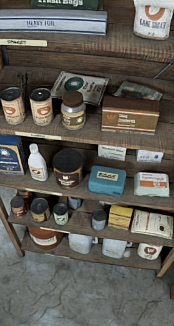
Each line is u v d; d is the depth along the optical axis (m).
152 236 1.555
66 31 0.748
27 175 1.346
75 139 1.005
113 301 1.842
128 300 1.845
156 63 1.181
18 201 1.571
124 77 1.232
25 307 1.809
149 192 1.230
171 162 1.397
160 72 1.202
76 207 1.656
